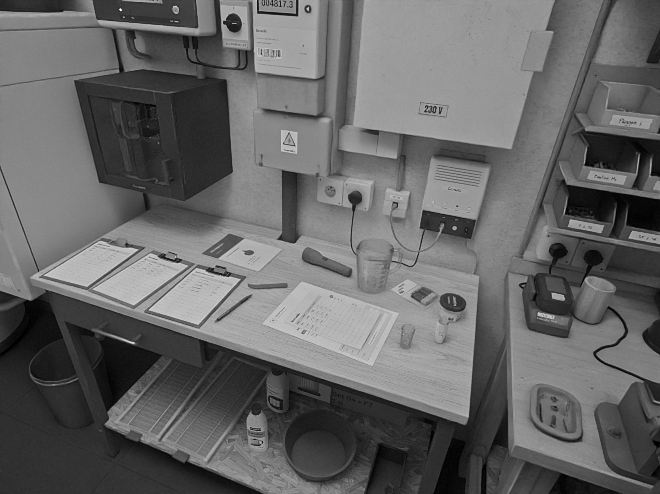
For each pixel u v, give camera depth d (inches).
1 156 42.25
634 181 36.56
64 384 60.80
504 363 50.57
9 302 64.72
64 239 51.33
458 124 39.43
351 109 46.73
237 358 69.98
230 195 58.36
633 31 35.28
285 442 54.96
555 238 43.78
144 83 45.33
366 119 42.23
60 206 49.82
